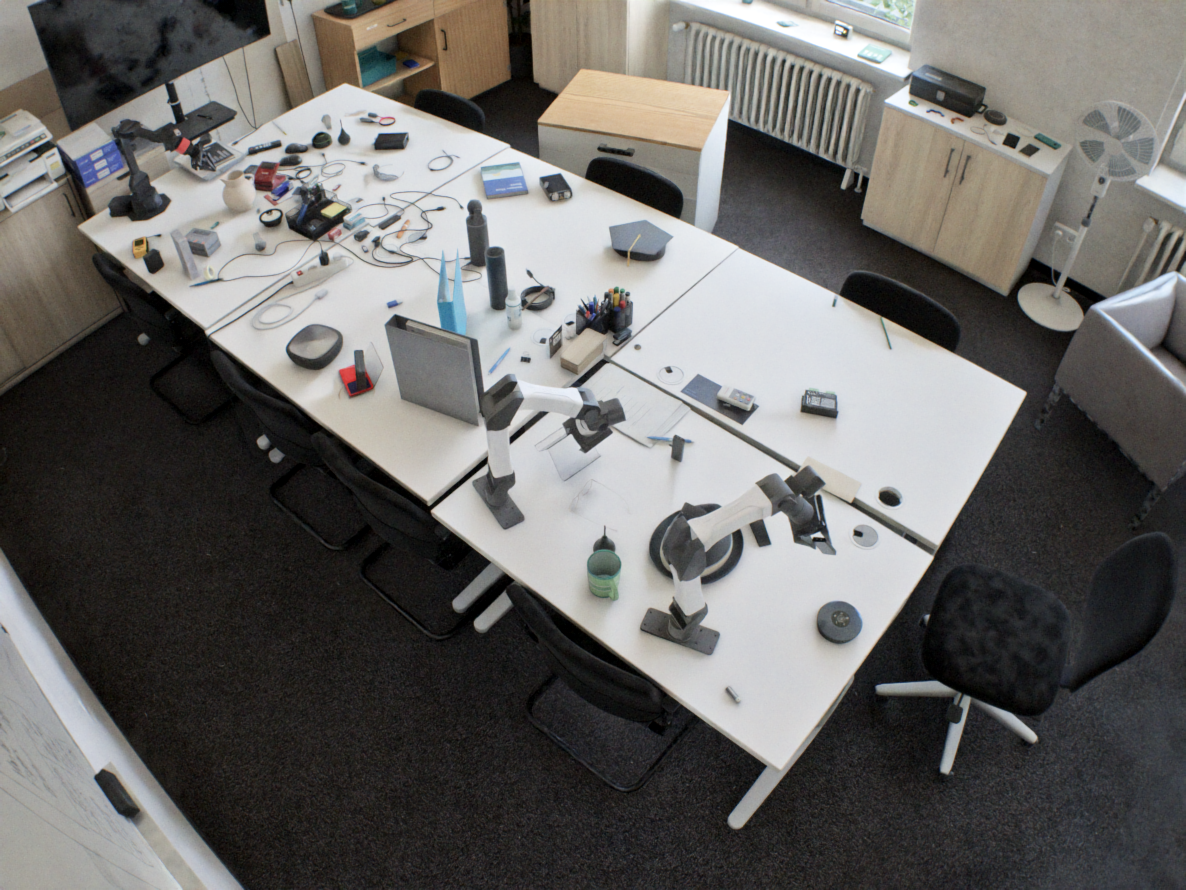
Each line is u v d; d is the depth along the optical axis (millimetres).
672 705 2186
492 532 2450
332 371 2848
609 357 2887
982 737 2710
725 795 2642
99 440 3685
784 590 2304
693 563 1879
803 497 2059
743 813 2564
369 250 3276
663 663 2177
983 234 4031
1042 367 3860
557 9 5052
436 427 2675
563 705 2864
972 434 2635
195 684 2913
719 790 2653
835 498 2497
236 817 2599
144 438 3685
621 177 3531
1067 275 3957
